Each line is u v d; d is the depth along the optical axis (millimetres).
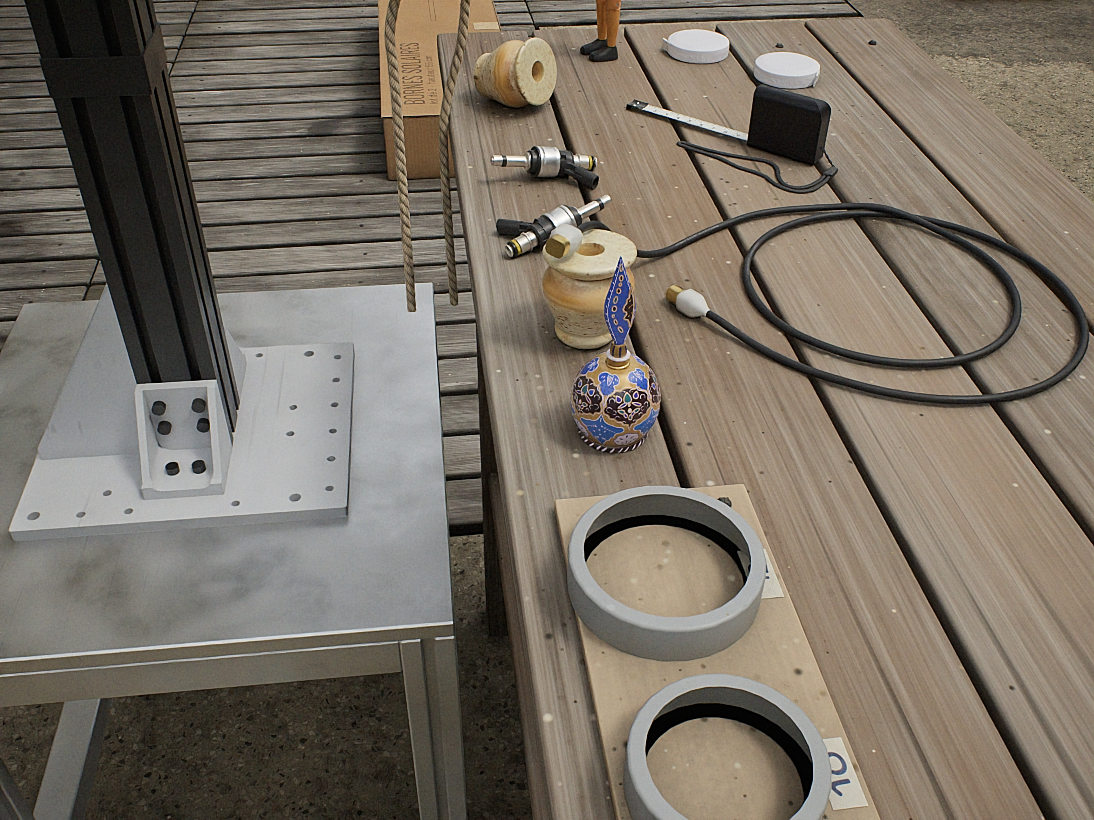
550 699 383
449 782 857
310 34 2937
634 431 477
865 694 386
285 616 734
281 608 739
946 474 480
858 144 752
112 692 738
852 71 865
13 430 885
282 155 2345
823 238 647
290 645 726
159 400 809
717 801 345
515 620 981
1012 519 458
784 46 903
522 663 942
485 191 689
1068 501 472
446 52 882
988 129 777
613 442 481
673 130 767
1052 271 621
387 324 1015
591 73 850
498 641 1307
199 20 3016
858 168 722
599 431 477
